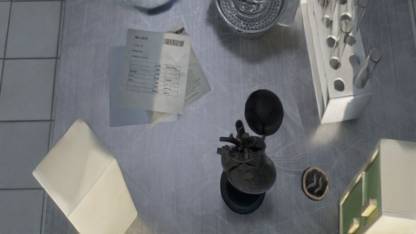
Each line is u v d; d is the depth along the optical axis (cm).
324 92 79.8
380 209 57.5
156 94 84.0
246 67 85.8
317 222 77.7
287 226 77.5
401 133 82.3
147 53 86.3
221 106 83.6
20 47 186.4
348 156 81.1
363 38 87.7
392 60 86.4
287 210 78.3
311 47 86.7
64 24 88.2
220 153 66.2
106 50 86.7
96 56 86.3
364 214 62.5
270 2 86.1
